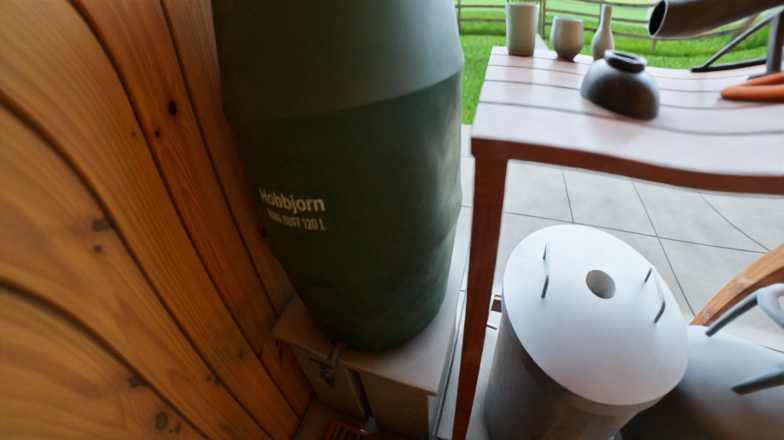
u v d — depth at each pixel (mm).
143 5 380
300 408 982
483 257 378
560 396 488
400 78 378
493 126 307
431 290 646
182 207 515
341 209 446
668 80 452
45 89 305
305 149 396
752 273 654
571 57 555
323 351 725
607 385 444
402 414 804
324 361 595
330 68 346
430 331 740
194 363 558
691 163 224
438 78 414
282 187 440
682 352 454
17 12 292
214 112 562
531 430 626
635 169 242
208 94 539
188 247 537
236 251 669
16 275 303
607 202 1708
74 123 326
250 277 721
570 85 412
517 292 634
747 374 473
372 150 408
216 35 385
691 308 1061
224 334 644
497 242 358
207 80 530
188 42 469
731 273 1163
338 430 910
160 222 470
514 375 628
